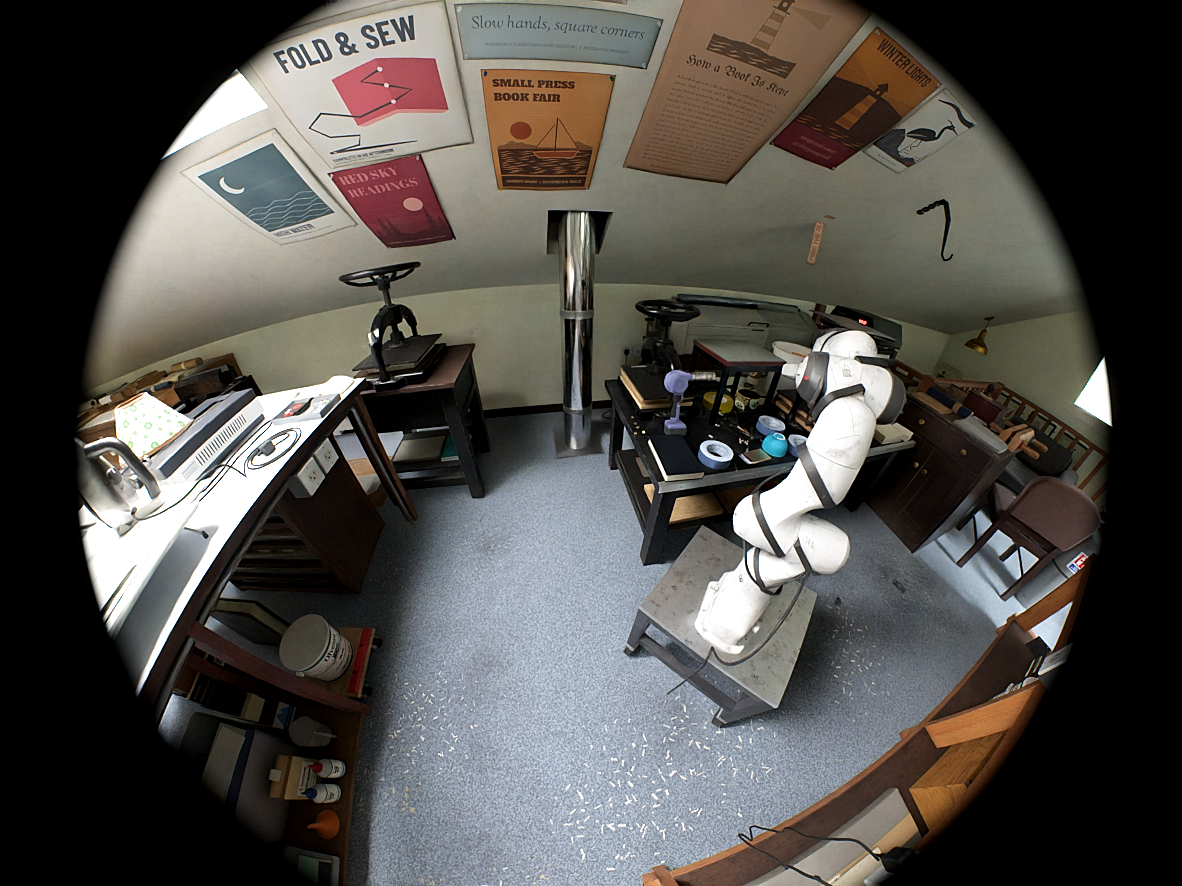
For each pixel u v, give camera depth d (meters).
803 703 0.799
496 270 1.564
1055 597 0.539
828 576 1.221
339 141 0.537
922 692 0.712
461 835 0.501
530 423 2.271
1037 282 1.015
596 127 0.698
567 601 1.172
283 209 0.683
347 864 0.339
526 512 1.559
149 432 0.400
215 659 0.499
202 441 0.516
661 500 1.037
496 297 1.807
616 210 1.148
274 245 0.848
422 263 1.348
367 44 0.307
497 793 0.615
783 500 0.512
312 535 0.880
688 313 1.051
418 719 0.759
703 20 0.347
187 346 1.268
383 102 0.470
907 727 0.631
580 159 0.831
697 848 0.489
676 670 0.793
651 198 1.073
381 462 1.212
